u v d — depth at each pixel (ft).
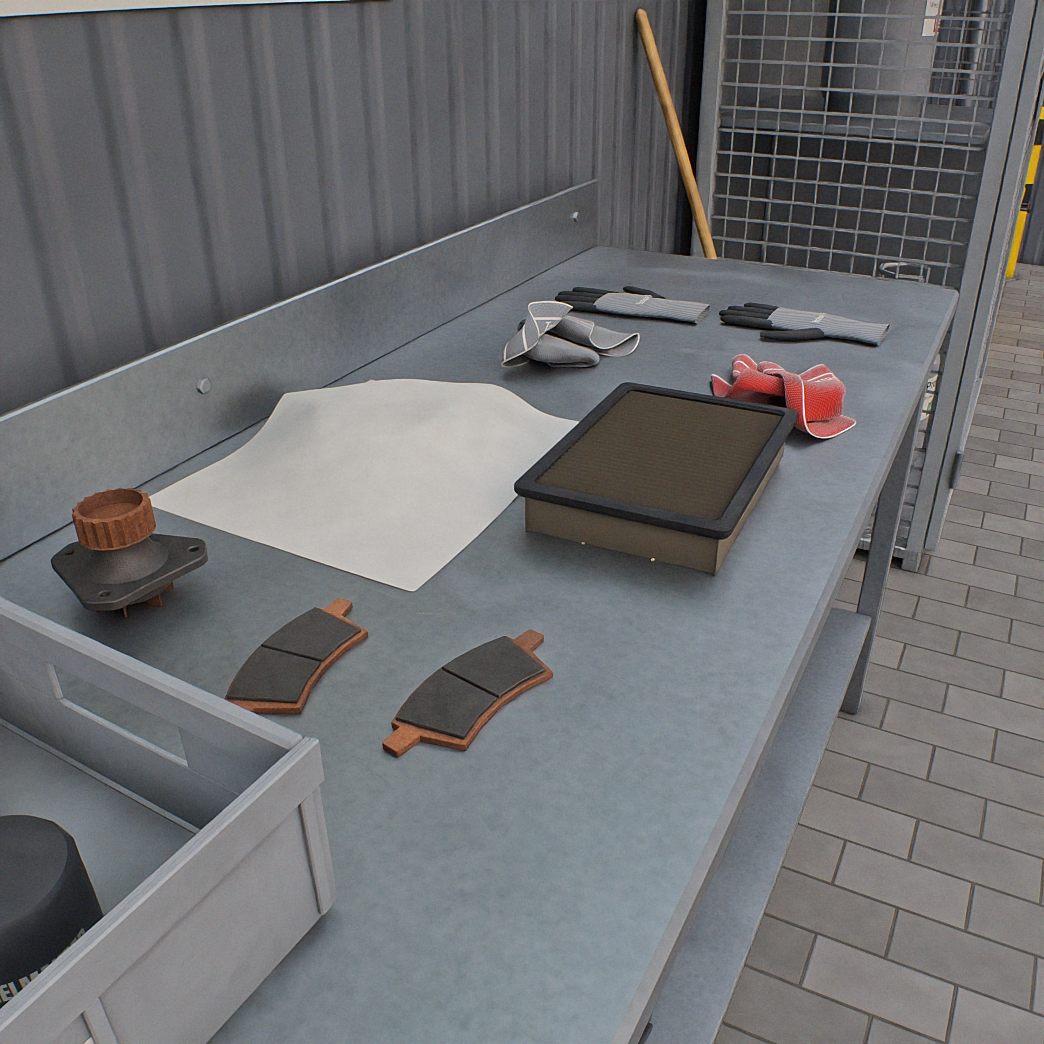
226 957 1.384
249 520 2.835
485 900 1.652
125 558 2.360
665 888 1.670
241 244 3.423
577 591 2.498
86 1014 1.142
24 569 2.614
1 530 2.627
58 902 1.315
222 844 1.297
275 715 2.081
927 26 6.704
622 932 1.591
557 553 2.665
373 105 3.895
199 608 2.443
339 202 3.850
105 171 2.844
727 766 1.932
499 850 1.750
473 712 2.046
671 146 7.014
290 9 3.356
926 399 8.383
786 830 4.351
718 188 7.601
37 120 2.605
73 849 1.391
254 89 3.299
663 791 1.875
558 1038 1.426
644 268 5.322
